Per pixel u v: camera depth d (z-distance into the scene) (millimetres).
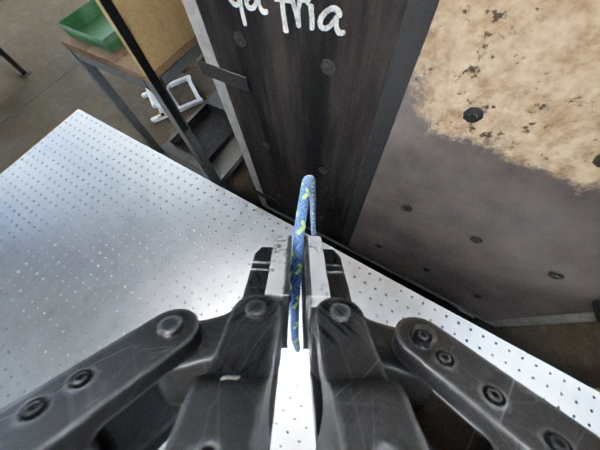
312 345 64
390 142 568
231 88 709
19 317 585
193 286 589
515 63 340
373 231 966
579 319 726
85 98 2097
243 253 613
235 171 1691
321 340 54
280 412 480
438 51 376
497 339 505
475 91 394
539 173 446
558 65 319
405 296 549
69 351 548
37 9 2774
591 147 372
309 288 71
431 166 562
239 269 598
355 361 50
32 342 561
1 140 1964
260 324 58
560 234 527
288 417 476
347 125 595
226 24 538
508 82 362
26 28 2625
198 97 1966
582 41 290
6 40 2558
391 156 602
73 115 853
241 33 537
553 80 333
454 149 497
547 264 619
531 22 300
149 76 819
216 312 562
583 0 266
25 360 546
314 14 427
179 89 2061
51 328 570
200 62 674
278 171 974
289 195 1106
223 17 528
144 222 666
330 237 1264
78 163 764
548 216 507
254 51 559
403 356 54
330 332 56
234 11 502
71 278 616
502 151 449
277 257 84
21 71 2255
